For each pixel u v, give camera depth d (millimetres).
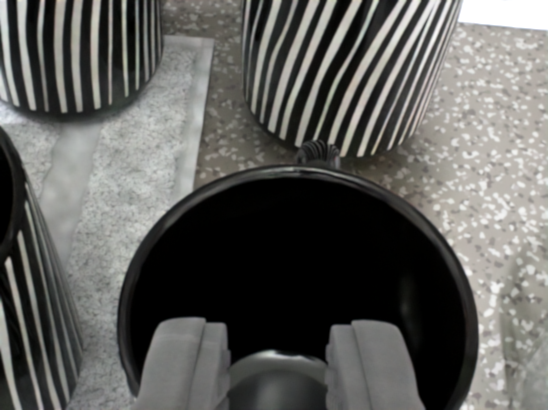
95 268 295
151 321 198
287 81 287
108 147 328
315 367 272
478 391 278
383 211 198
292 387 268
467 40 379
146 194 315
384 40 260
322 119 295
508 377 282
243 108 348
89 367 273
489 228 318
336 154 224
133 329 174
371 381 106
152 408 98
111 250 299
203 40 366
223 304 246
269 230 219
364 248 216
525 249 313
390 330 122
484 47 376
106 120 335
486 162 337
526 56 374
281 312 263
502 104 356
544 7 393
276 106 302
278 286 248
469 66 369
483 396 277
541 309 298
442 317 192
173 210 191
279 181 201
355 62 268
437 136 344
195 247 206
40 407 228
